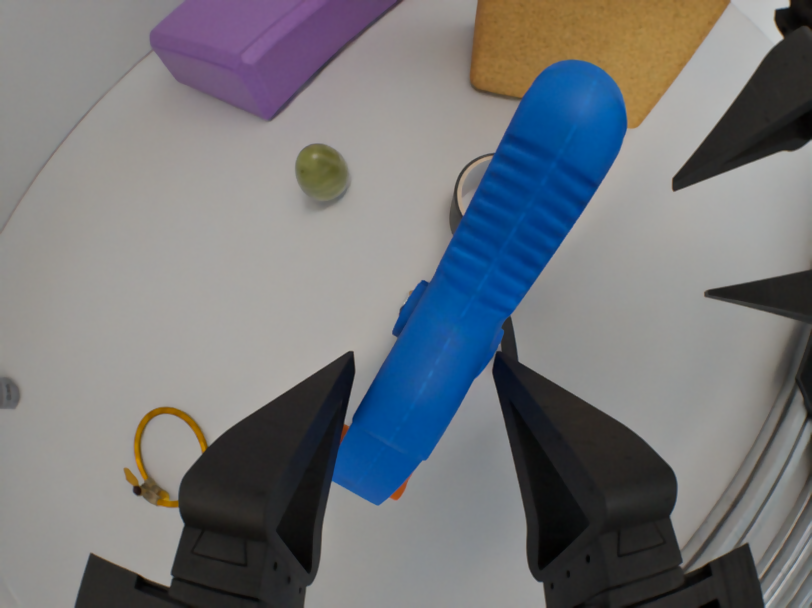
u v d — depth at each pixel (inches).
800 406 7.03
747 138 2.57
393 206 10.30
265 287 10.08
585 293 9.64
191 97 11.58
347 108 10.99
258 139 10.96
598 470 2.64
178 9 8.99
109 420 9.62
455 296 4.47
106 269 10.52
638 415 8.97
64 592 8.31
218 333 9.93
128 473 8.51
